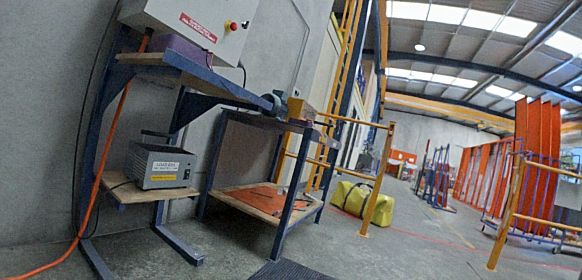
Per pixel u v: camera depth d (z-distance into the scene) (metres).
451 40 6.342
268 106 0.868
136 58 0.478
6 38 0.346
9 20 0.338
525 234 1.966
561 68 4.510
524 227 2.105
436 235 2.188
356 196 2.454
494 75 7.038
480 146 6.069
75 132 0.633
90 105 0.671
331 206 2.636
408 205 3.944
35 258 0.442
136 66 0.556
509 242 2.206
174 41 0.506
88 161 0.647
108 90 0.644
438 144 15.443
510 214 1.324
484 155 5.458
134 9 0.567
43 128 0.518
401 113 16.927
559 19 3.166
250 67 1.562
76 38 0.560
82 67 0.610
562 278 1.033
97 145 0.726
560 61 4.308
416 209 3.675
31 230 0.483
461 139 14.735
